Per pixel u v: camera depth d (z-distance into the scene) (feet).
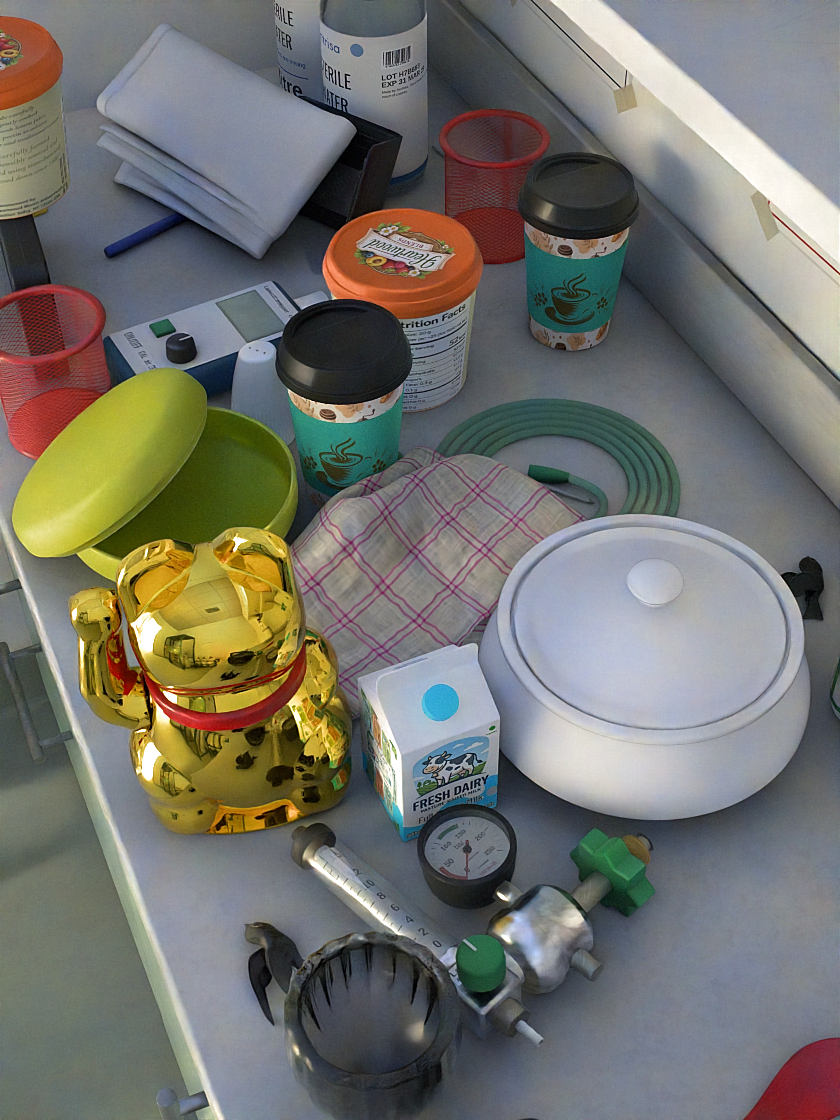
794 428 3.617
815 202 1.986
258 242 4.131
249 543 2.574
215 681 2.636
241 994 2.717
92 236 4.356
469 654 2.793
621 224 3.685
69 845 6.377
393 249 3.654
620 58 2.342
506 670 2.941
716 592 2.943
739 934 2.788
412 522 3.358
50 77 3.620
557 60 4.290
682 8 2.329
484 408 3.814
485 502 3.433
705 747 2.799
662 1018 2.675
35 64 3.583
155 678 2.668
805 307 3.517
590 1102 2.570
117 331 4.048
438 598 3.313
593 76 4.124
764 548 3.467
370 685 2.812
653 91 2.281
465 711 2.785
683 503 3.571
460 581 3.340
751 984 2.718
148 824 2.969
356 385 3.239
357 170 4.266
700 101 2.169
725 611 2.915
